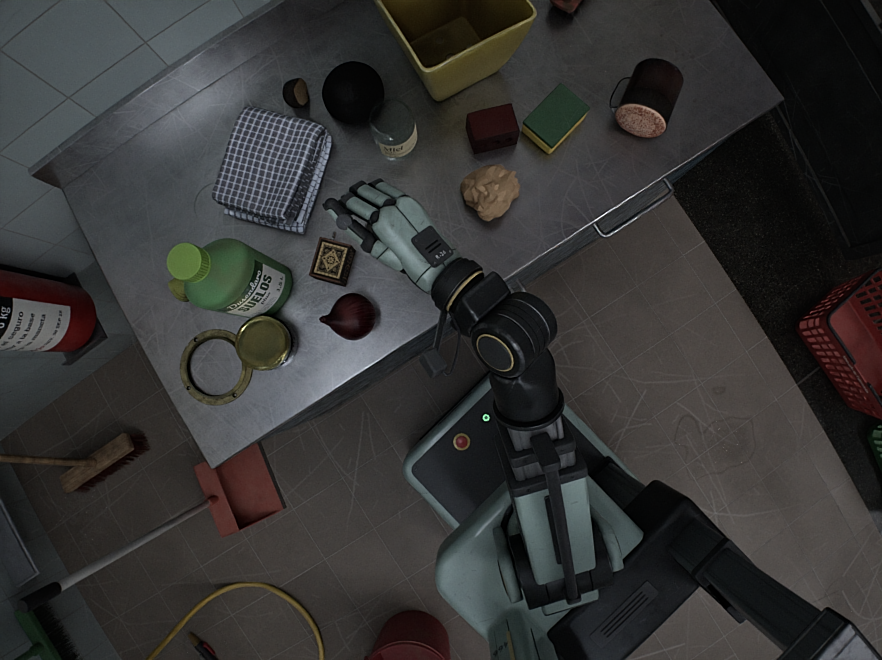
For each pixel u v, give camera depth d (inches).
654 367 67.26
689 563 31.45
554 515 23.32
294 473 67.11
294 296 33.17
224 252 24.62
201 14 29.26
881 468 64.89
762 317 67.59
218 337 32.82
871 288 67.56
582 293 68.20
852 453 65.86
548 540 26.03
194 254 22.58
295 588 65.93
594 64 34.00
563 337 67.80
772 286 67.88
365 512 66.55
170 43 29.80
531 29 34.28
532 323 19.96
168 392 32.85
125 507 67.15
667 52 33.99
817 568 64.62
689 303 67.82
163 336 33.14
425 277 20.99
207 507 61.68
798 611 22.02
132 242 33.68
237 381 32.81
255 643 65.41
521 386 20.80
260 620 65.66
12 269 38.53
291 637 65.41
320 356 32.83
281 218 30.69
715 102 33.65
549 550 26.53
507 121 31.71
